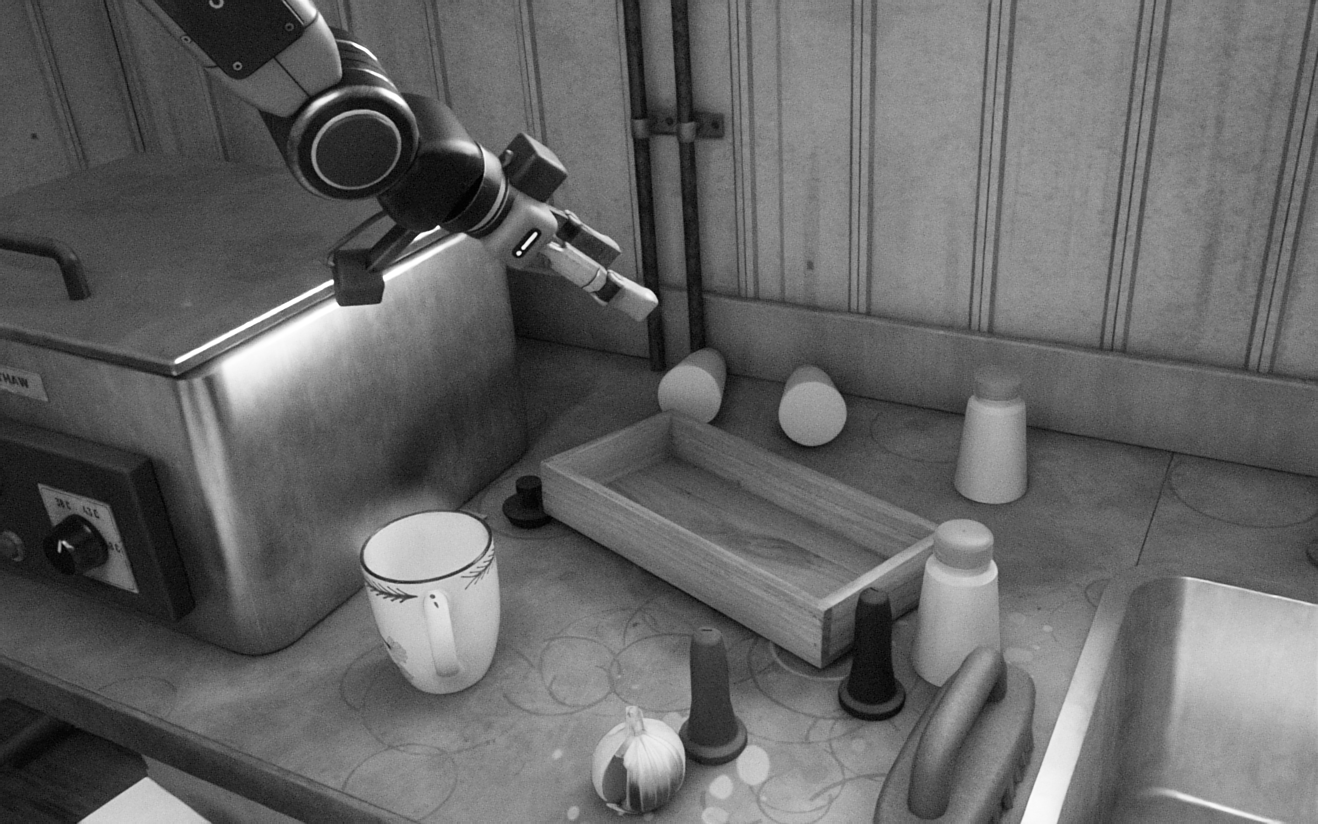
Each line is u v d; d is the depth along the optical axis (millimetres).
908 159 1096
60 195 1100
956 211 1097
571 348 1347
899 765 698
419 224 568
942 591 795
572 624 906
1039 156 1040
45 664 896
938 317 1152
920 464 1086
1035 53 1004
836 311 1187
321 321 864
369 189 537
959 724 666
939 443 1118
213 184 1106
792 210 1173
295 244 946
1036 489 1039
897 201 1119
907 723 794
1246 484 1029
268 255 926
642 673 852
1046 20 988
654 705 822
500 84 1266
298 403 859
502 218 599
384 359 932
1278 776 945
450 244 982
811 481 980
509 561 984
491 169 583
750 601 859
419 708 832
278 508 860
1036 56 1004
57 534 843
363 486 937
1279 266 985
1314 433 1015
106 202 1073
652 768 709
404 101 521
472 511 1055
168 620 873
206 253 938
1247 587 899
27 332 820
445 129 558
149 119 1535
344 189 530
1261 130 951
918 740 714
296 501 874
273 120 516
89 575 892
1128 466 1065
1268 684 918
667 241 1257
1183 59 954
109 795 1344
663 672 852
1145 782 995
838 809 732
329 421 890
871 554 948
